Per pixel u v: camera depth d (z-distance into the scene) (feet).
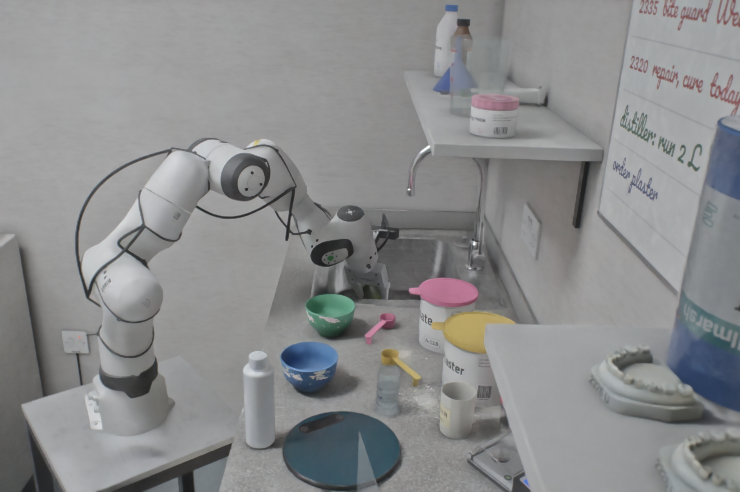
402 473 3.665
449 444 3.906
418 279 7.068
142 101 6.752
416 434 3.981
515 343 1.946
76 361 7.816
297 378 4.203
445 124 4.140
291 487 3.537
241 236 7.276
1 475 6.967
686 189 2.668
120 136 6.877
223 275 7.439
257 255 7.356
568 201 4.288
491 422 4.113
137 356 4.701
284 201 5.267
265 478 3.594
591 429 1.584
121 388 4.760
